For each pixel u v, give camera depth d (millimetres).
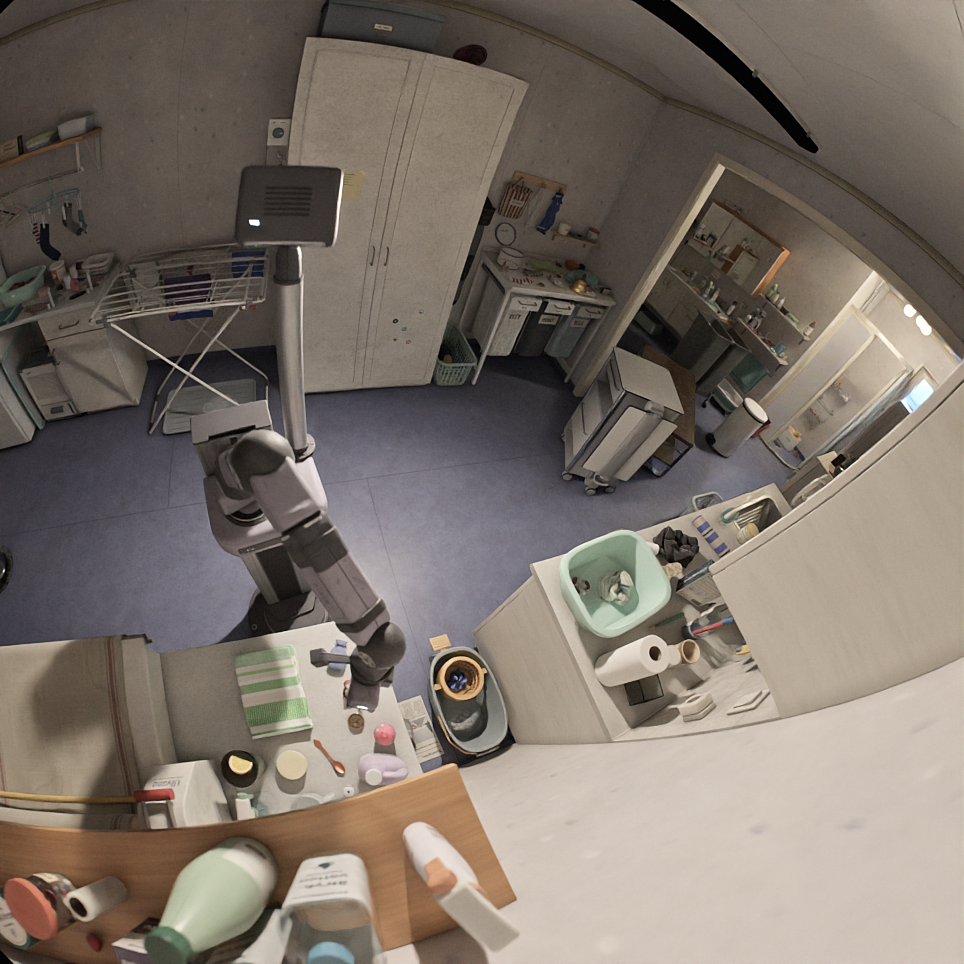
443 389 2914
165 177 1297
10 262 991
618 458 2354
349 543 2006
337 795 763
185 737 702
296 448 887
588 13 836
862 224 1145
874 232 1106
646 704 1053
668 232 2209
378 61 990
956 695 211
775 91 724
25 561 1199
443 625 1914
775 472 3942
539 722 1335
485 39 1313
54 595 1213
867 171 810
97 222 1240
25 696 469
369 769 654
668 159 2008
